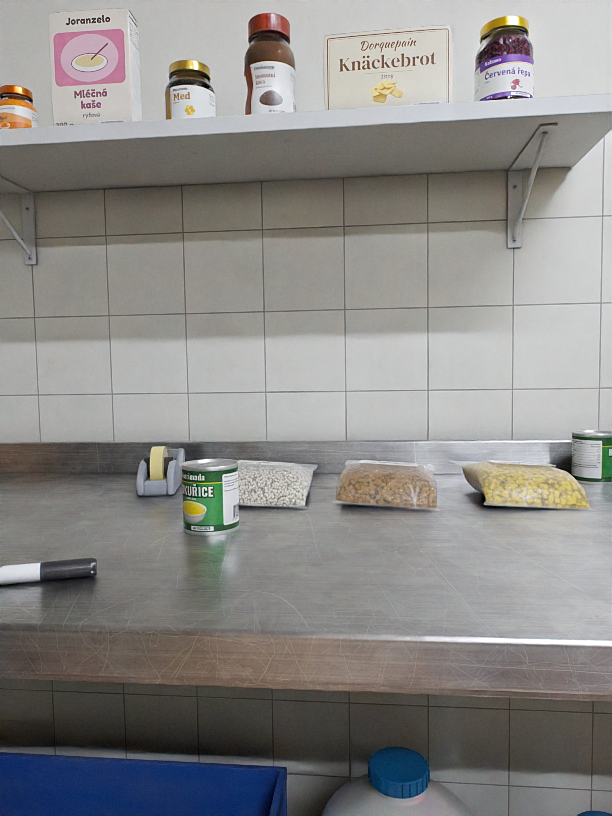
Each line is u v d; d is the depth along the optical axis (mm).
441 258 1114
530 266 1099
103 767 1071
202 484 723
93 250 1179
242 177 1107
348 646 455
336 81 918
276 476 895
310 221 1133
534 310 1104
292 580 572
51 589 558
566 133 920
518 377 1116
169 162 1020
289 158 1010
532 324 1107
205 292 1163
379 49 907
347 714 1197
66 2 1149
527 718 1161
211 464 763
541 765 1165
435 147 970
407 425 1143
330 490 986
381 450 1124
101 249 1178
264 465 940
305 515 822
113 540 716
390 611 496
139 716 1242
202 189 1149
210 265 1158
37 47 1161
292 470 919
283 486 882
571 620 473
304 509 857
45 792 1086
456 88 1090
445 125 882
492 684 446
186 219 1157
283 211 1137
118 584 569
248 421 1173
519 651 442
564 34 1065
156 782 1063
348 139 930
